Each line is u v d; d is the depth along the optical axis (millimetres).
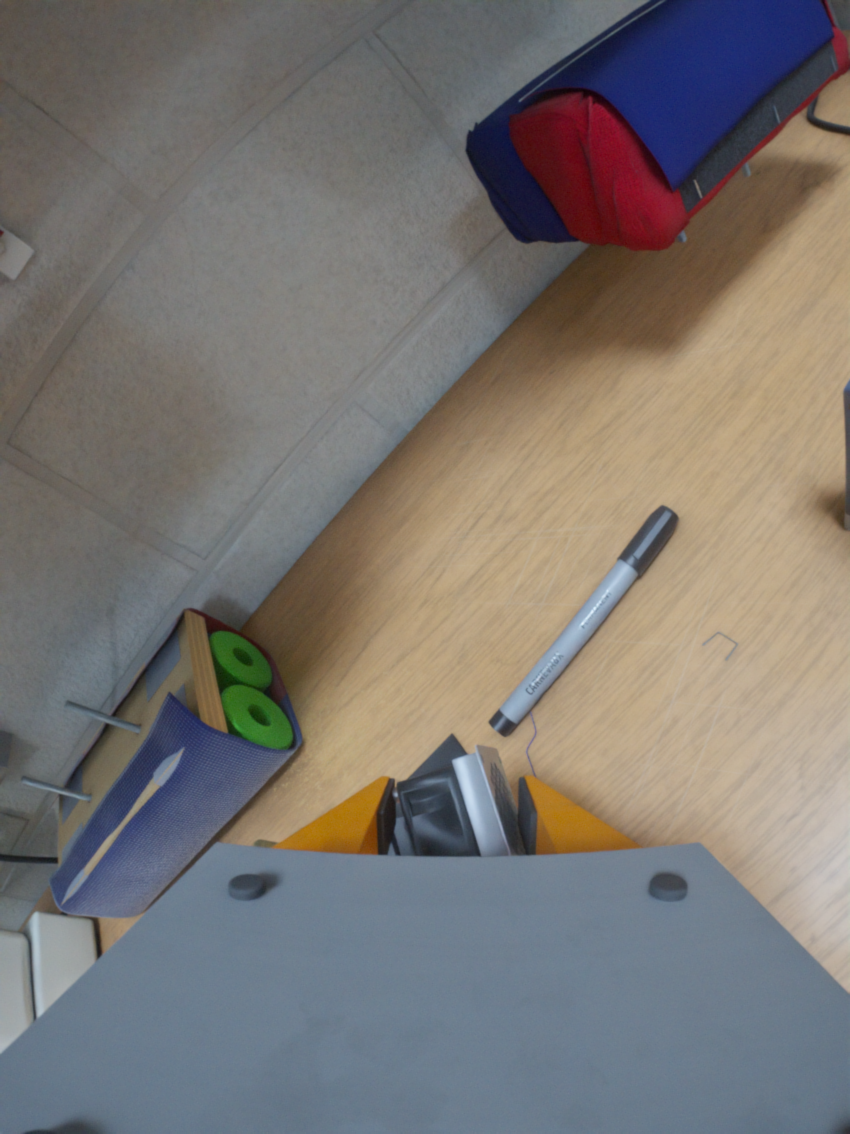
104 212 257
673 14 154
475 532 337
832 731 165
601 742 225
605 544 271
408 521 385
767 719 184
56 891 322
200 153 263
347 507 448
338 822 135
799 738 172
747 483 231
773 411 236
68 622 398
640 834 196
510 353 403
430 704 297
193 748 288
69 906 317
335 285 354
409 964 57
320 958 58
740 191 318
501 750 256
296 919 66
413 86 287
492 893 74
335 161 300
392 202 334
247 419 383
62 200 240
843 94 283
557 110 177
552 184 221
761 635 199
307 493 441
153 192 264
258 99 256
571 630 247
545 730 246
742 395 252
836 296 233
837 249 242
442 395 446
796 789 165
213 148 265
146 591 420
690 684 211
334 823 134
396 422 443
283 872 80
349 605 385
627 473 281
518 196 249
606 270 376
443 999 50
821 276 244
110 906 334
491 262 393
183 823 316
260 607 467
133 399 335
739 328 270
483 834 149
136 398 335
